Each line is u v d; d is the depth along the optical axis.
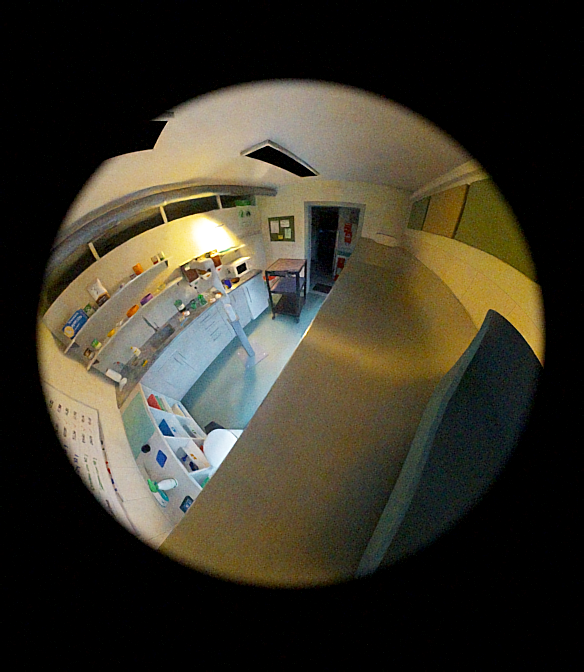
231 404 1.553
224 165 0.544
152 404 0.888
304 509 0.068
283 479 0.096
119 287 0.707
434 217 0.445
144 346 1.152
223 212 1.506
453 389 0.067
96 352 0.515
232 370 1.911
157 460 0.411
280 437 0.131
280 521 0.058
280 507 0.071
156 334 1.288
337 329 0.244
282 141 0.348
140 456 0.380
